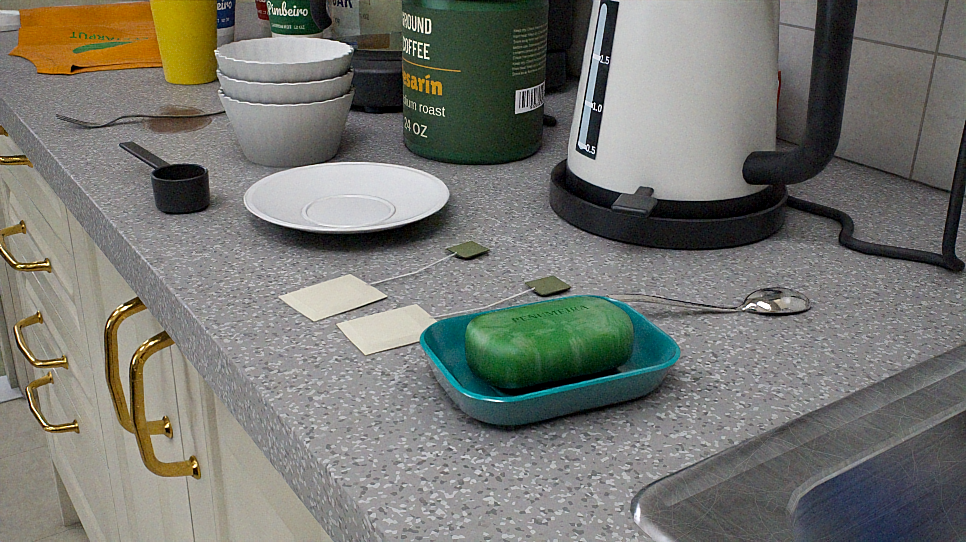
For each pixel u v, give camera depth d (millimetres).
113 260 719
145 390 927
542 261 651
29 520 1787
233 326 554
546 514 405
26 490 1869
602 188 693
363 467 432
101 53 1195
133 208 725
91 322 1084
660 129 659
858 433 463
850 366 528
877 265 658
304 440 451
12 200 1446
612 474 432
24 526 1772
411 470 431
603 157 687
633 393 479
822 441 456
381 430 460
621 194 658
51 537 1746
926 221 740
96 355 1102
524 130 846
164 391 851
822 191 799
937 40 784
